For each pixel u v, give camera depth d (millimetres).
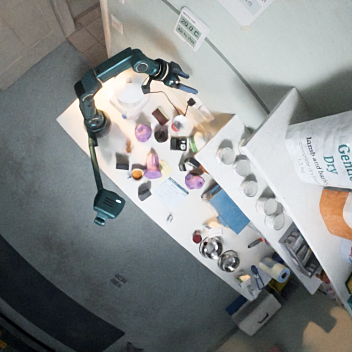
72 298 1709
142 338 1909
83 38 1681
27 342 1380
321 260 461
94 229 1776
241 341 1963
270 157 392
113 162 960
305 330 1520
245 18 361
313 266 835
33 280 1596
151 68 474
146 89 555
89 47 1704
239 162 682
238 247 1154
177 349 2029
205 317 2109
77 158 1725
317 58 311
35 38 1294
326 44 272
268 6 298
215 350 2072
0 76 1287
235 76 556
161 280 1955
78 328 1712
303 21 271
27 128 1582
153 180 1013
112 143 956
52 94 1635
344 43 241
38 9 1053
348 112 251
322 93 364
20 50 1255
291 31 309
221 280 2141
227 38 454
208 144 688
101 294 1792
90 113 646
